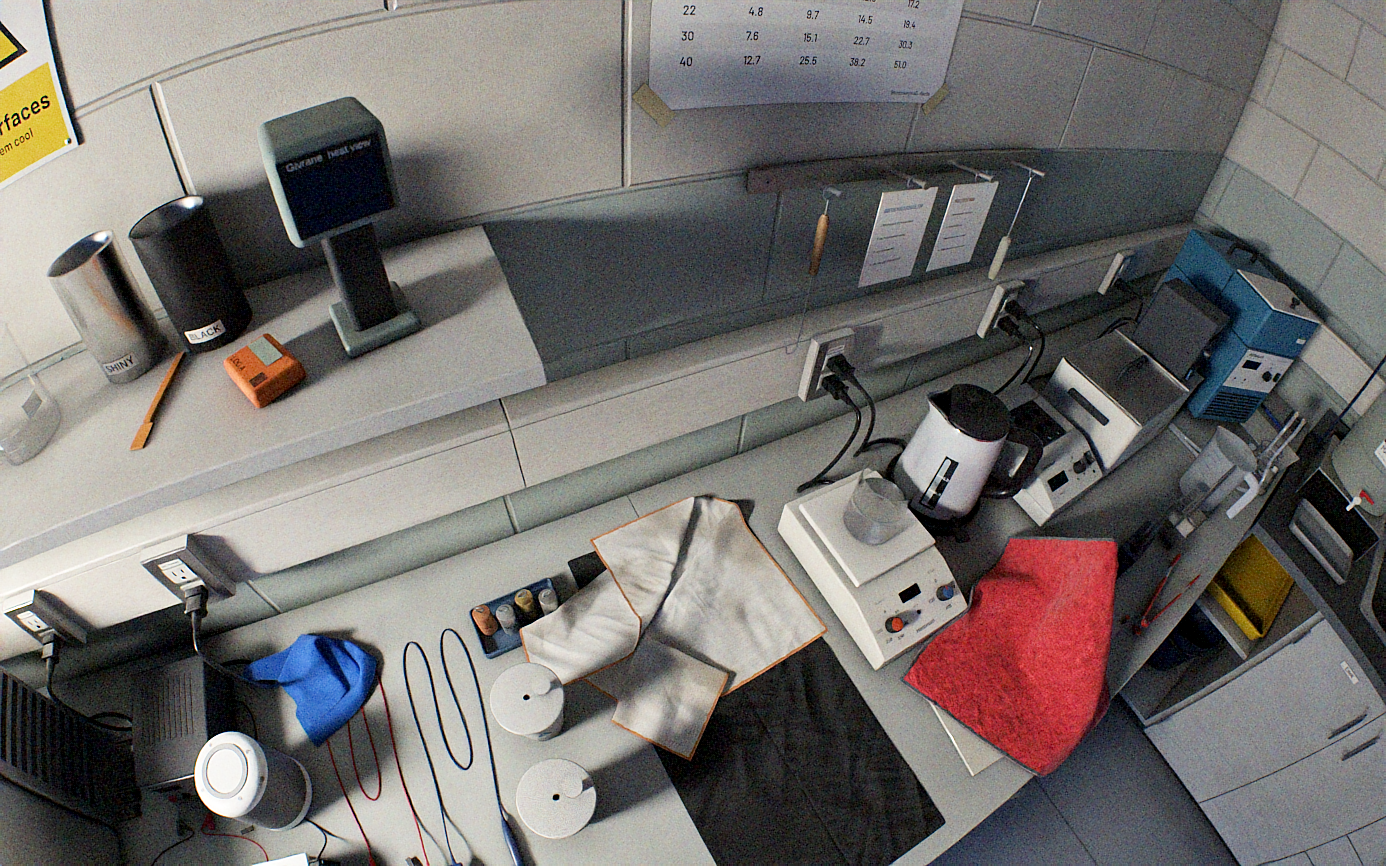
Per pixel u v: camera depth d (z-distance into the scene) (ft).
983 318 3.420
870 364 3.132
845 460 3.394
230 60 1.044
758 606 2.703
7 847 0.688
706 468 3.284
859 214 2.531
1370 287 3.175
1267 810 3.140
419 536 2.575
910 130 2.312
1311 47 2.887
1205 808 3.817
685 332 2.531
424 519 2.293
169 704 1.744
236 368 1.123
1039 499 3.037
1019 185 2.950
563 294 2.091
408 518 2.233
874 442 3.479
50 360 1.163
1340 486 3.053
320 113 0.978
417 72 1.334
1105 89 2.712
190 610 1.694
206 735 1.705
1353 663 2.505
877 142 2.279
